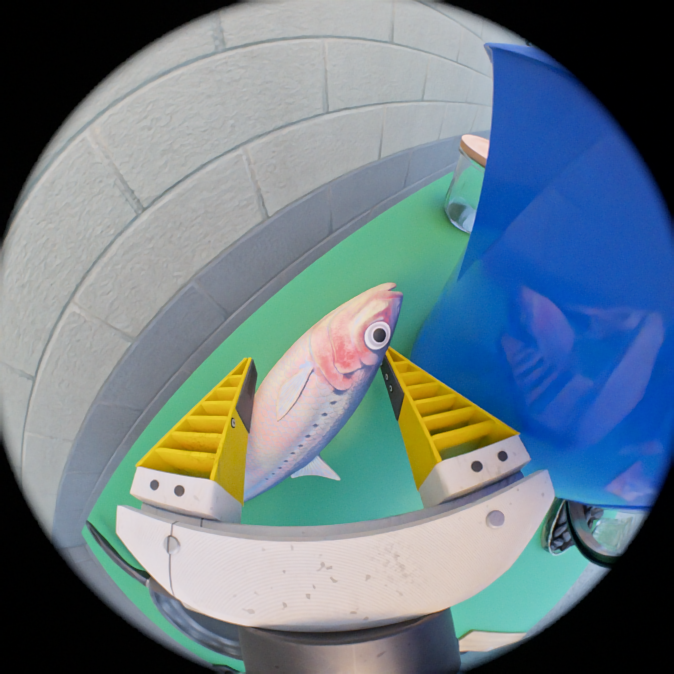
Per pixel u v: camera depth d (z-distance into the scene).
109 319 0.290
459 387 0.123
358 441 0.223
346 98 0.312
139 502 0.181
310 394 0.108
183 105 0.145
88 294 0.222
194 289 0.445
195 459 0.068
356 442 0.223
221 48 0.087
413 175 0.764
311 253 0.703
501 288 0.075
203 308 0.506
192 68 0.095
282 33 0.104
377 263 0.292
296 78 0.214
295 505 0.200
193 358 0.591
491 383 0.089
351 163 0.507
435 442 0.075
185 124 0.176
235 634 0.101
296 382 0.105
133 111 0.092
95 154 0.094
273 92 0.221
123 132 0.107
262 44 0.115
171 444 0.074
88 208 0.142
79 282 0.194
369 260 0.294
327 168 0.470
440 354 0.149
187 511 0.050
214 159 0.269
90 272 0.208
